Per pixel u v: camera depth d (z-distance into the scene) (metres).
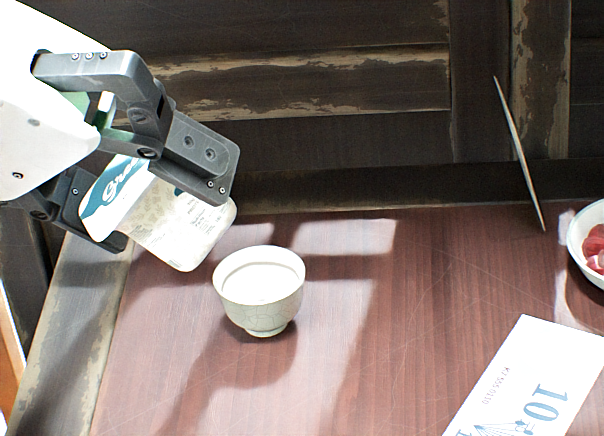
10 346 1.557
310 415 0.866
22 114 0.545
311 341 0.924
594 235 0.955
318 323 0.939
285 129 1.202
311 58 1.139
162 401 0.889
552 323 0.913
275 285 0.952
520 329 0.912
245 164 1.228
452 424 0.845
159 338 0.942
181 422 0.871
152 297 0.979
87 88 0.547
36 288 1.306
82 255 1.027
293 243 1.016
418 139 1.200
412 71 1.139
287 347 0.921
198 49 1.158
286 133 1.205
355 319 0.938
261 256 0.945
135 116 0.550
